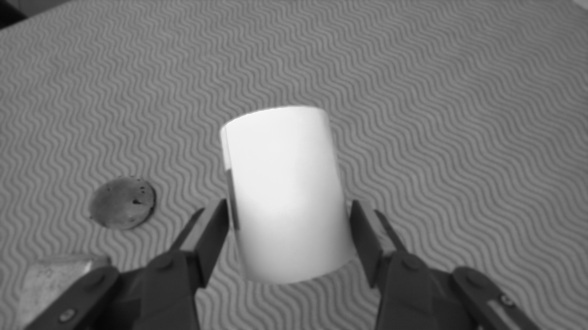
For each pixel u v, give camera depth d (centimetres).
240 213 10.4
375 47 45.7
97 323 6.4
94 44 51.9
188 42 50.0
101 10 55.9
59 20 55.7
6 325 33.0
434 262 31.8
